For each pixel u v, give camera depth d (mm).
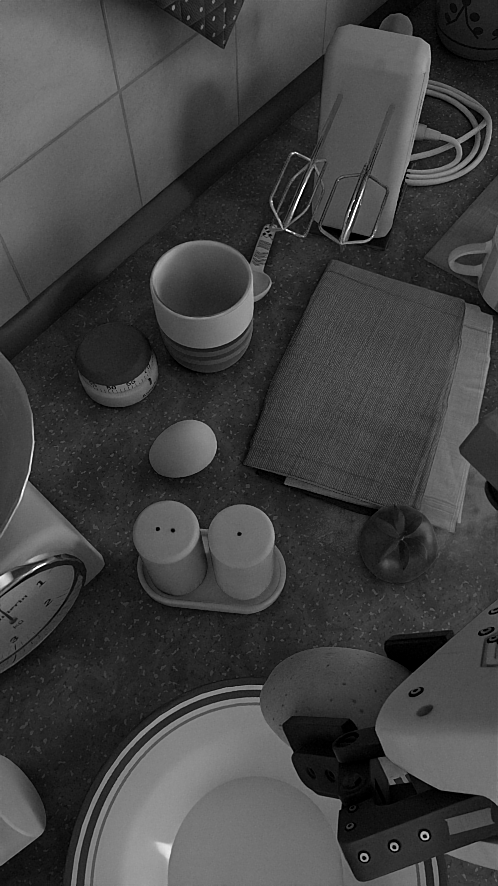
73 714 500
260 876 447
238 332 576
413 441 582
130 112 607
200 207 727
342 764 245
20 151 537
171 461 554
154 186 692
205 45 636
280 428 593
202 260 596
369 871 201
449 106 795
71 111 554
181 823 461
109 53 552
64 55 519
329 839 456
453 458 581
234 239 706
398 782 446
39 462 593
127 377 582
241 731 465
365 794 222
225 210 724
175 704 468
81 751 489
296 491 578
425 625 527
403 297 653
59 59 518
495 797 188
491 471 194
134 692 507
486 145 754
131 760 454
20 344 643
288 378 613
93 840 434
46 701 505
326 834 457
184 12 535
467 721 195
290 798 467
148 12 560
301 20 732
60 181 588
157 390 625
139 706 502
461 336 638
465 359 626
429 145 766
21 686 509
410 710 215
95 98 567
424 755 204
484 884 451
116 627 528
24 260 606
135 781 450
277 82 761
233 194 735
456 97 795
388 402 601
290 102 784
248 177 746
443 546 555
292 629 527
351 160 615
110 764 451
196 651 520
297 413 598
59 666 516
